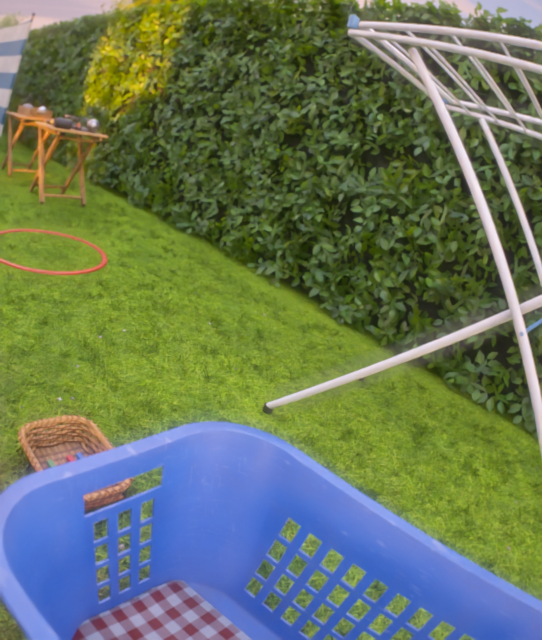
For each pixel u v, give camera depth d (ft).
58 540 1.317
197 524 1.879
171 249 7.083
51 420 2.498
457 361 5.237
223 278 6.611
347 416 3.998
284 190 6.838
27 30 10.658
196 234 8.622
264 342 4.974
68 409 2.919
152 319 4.663
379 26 2.618
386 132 5.567
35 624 0.787
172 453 1.671
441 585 1.395
